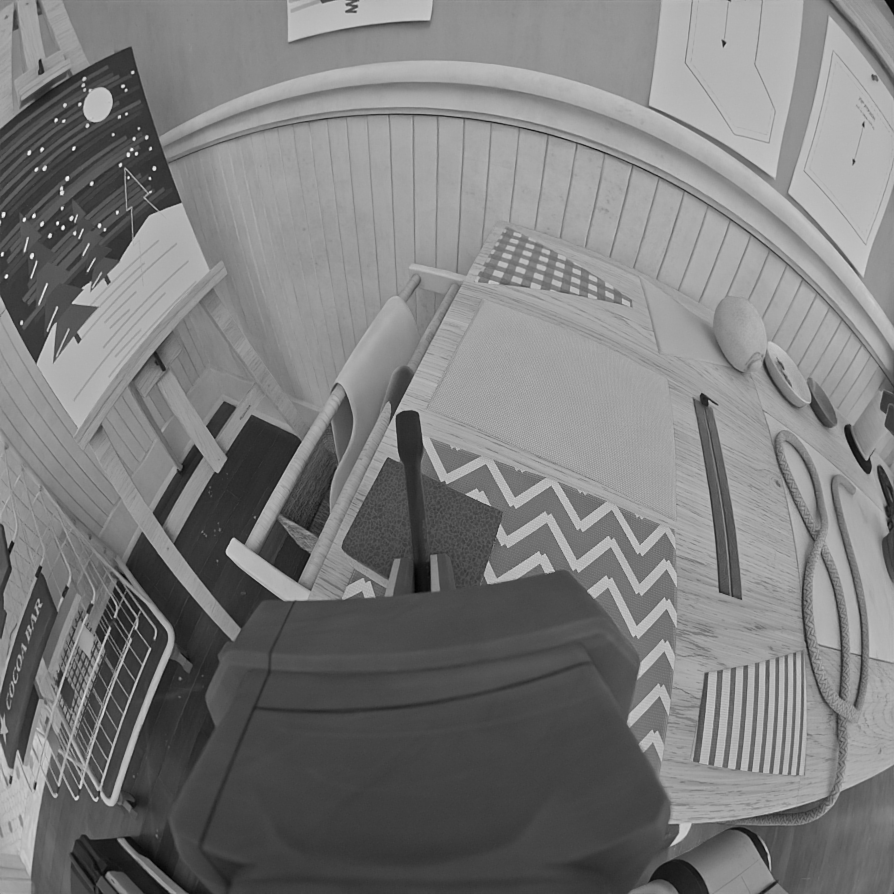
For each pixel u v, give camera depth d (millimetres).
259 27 326
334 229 607
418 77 346
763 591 173
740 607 171
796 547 187
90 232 314
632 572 193
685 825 400
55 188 215
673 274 405
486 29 287
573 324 327
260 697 55
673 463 238
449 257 566
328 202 567
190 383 1124
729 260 336
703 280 381
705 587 183
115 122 276
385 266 628
